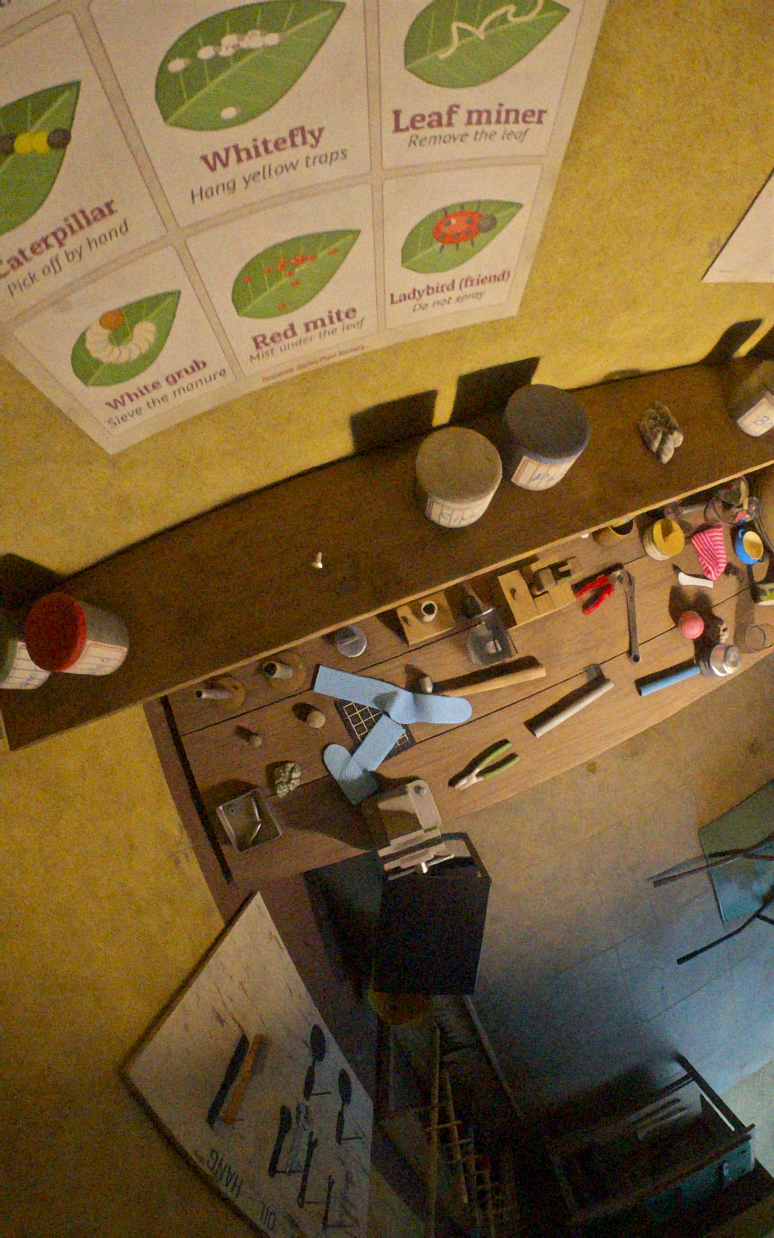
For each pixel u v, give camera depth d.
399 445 0.586
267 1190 0.425
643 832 1.852
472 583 1.169
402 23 0.118
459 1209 0.881
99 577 0.561
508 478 0.570
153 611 0.553
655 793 1.881
